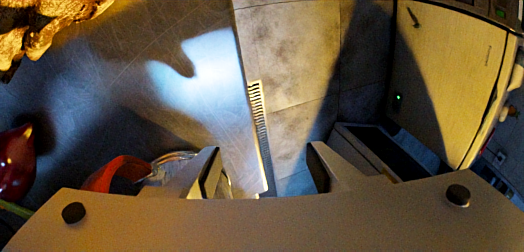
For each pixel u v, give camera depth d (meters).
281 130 1.337
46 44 0.057
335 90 1.317
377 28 1.159
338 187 0.062
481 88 0.702
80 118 0.122
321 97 1.307
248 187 0.228
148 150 0.161
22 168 0.080
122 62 0.117
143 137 0.153
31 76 0.085
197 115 0.161
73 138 0.126
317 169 0.081
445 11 0.742
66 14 0.058
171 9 0.112
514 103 0.827
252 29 0.932
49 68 0.091
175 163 0.158
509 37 0.435
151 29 0.114
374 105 1.543
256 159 0.209
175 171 0.151
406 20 1.031
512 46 0.437
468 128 0.848
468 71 0.754
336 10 1.009
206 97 0.156
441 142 1.074
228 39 0.138
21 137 0.083
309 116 1.357
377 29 1.163
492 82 0.624
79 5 0.060
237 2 0.835
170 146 0.167
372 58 1.280
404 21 1.049
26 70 0.080
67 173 0.137
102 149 0.143
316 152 0.090
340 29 1.086
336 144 1.439
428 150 2.610
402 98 1.319
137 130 0.148
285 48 1.045
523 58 0.443
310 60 1.134
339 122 1.464
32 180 0.093
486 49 0.597
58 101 0.106
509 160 0.942
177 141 0.167
